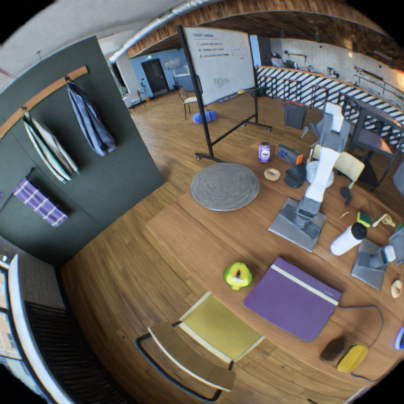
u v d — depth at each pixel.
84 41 0.475
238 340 0.554
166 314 1.074
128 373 0.673
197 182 0.716
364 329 0.226
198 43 0.909
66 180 1.110
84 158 1.185
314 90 2.683
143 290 1.236
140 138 1.472
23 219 0.926
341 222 0.555
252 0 0.699
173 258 1.395
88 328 0.987
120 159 1.456
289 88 3.202
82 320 1.045
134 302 1.169
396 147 1.657
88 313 1.103
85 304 1.171
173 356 0.366
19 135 0.607
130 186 1.719
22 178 0.795
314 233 0.547
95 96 0.921
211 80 1.300
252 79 1.743
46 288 1.021
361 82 2.265
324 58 2.662
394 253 0.184
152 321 1.041
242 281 0.489
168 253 1.436
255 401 0.372
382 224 0.464
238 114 3.097
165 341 0.429
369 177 1.231
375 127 1.947
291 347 0.314
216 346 0.553
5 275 0.579
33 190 0.864
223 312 0.670
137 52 3.715
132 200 1.844
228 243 0.629
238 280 0.493
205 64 1.125
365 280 0.356
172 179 2.073
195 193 0.677
